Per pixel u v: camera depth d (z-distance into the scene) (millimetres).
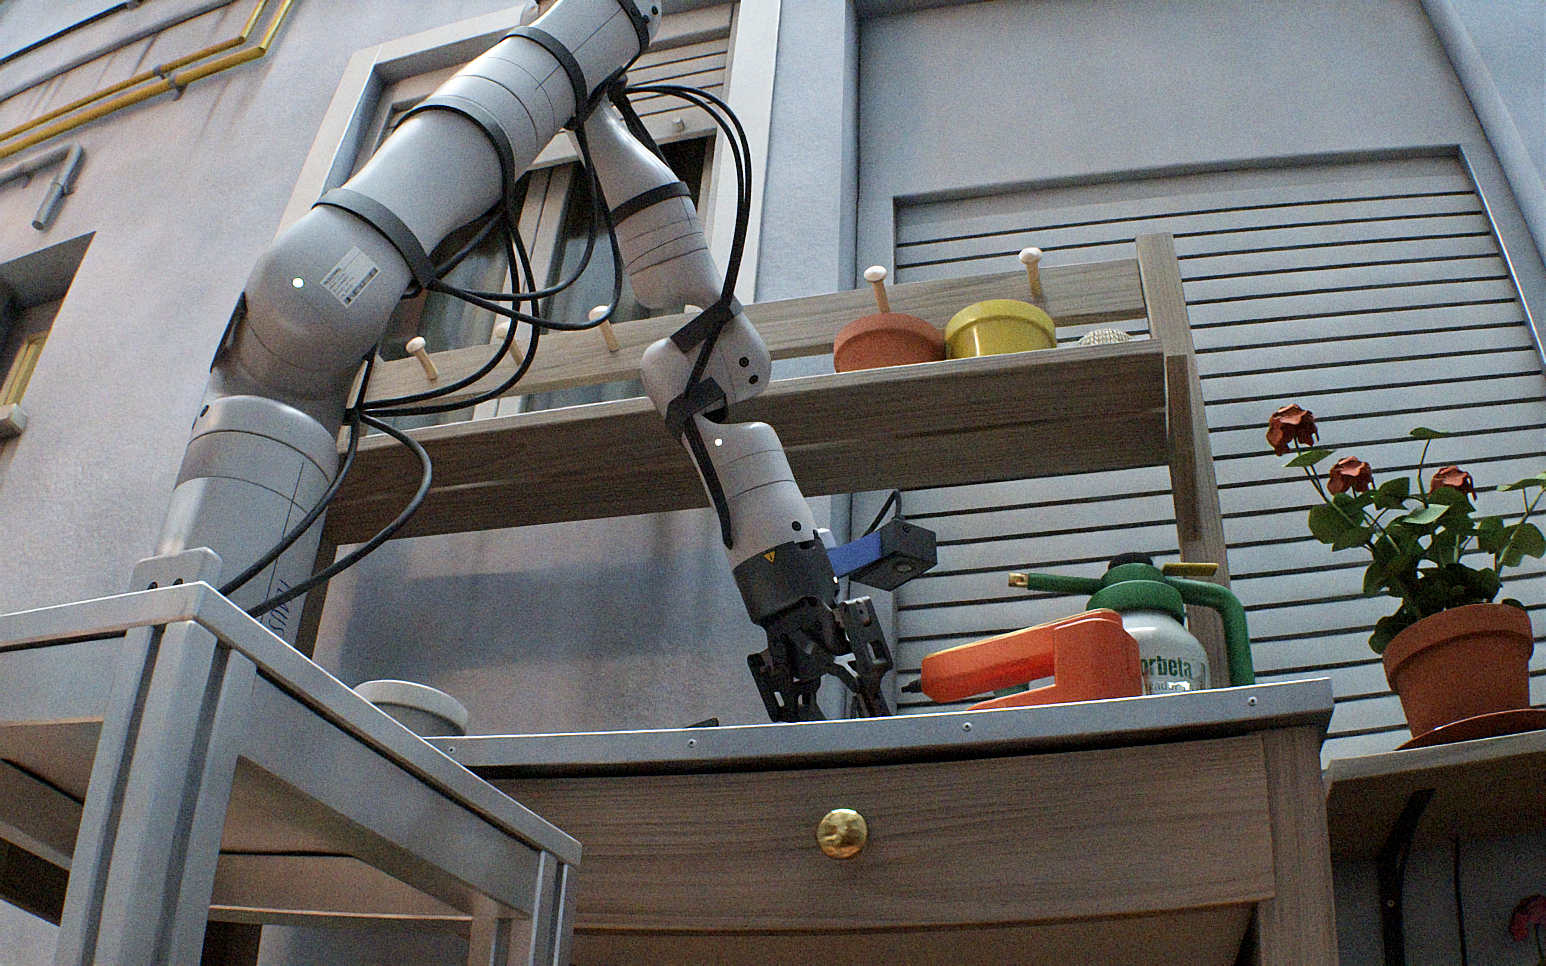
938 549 1574
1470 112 1703
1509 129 1563
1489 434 1446
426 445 1374
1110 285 1456
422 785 556
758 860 757
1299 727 711
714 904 748
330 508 1498
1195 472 1216
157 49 2709
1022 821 728
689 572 1502
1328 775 954
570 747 815
